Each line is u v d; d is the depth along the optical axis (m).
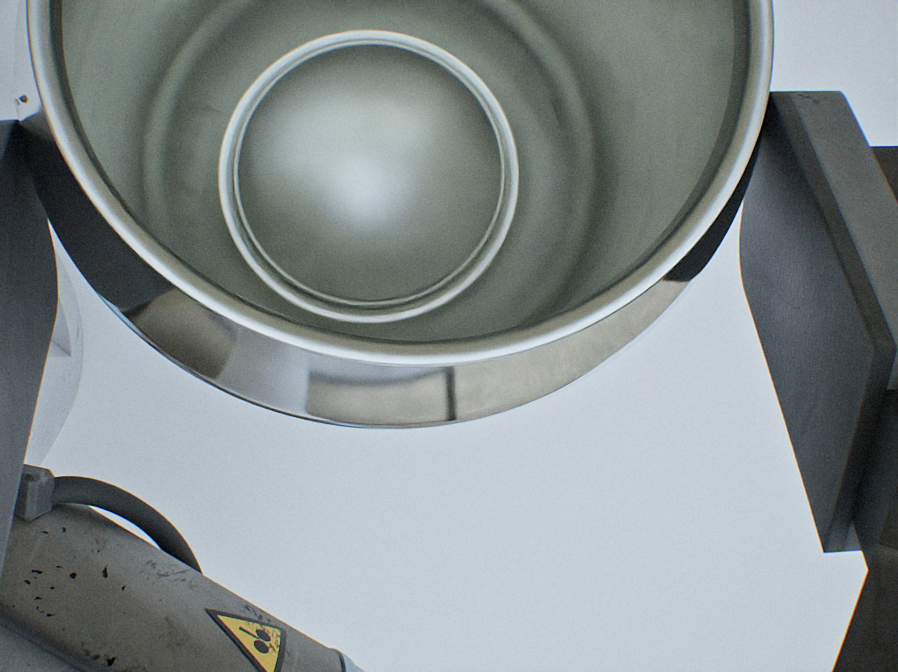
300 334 0.106
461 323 0.219
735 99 0.110
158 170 0.213
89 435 0.507
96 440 0.508
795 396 0.121
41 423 0.465
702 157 0.149
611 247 0.189
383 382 0.115
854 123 0.121
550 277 0.217
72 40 0.149
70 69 0.150
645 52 0.173
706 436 0.522
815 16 0.484
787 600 0.542
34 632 0.320
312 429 0.512
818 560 0.538
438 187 0.212
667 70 0.165
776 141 0.123
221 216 0.219
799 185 0.117
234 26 0.215
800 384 0.119
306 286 0.214
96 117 0.169
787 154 0.120
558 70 0.216
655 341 0.511
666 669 0.546
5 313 0.118
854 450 0.106
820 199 0.112
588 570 0.533
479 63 0.221
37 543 0.336
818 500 0.115
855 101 0.493
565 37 0.206
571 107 0.216
